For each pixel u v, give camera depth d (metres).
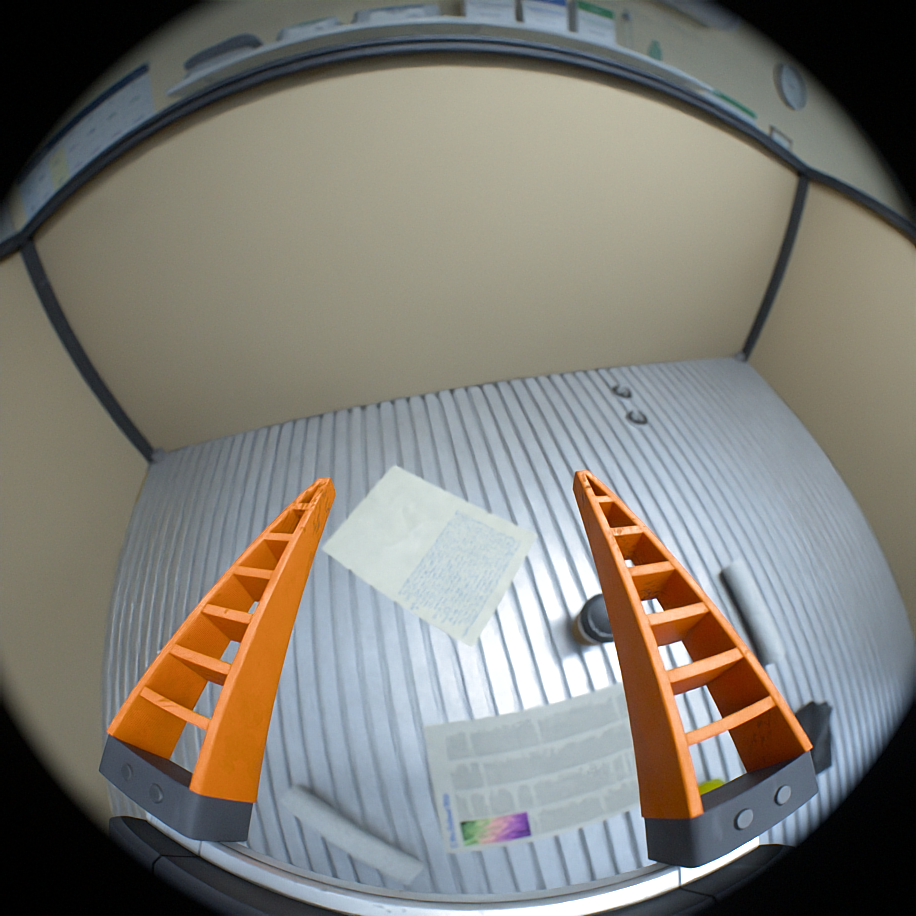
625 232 0.545
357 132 0.346
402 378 0.734
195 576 0.494
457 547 0.535
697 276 0.636
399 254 0.526
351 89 0.285
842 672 0.251
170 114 0.193
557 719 0.352
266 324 0.559
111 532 0.495
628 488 0.587
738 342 0.830
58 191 0.154
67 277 0.295
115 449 0.552
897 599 0.271
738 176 0.416
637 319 0.720
